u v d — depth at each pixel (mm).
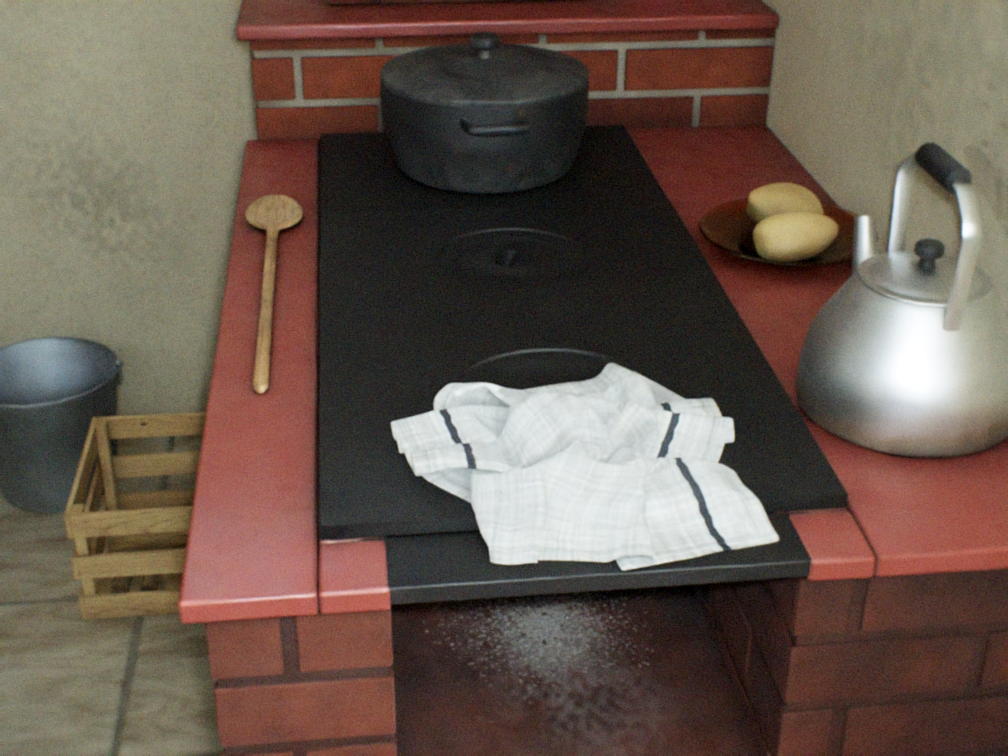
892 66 1427
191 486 2517
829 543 1001
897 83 1416
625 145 1736
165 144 2407
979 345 1084
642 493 1010
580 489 990
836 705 1073
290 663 990
